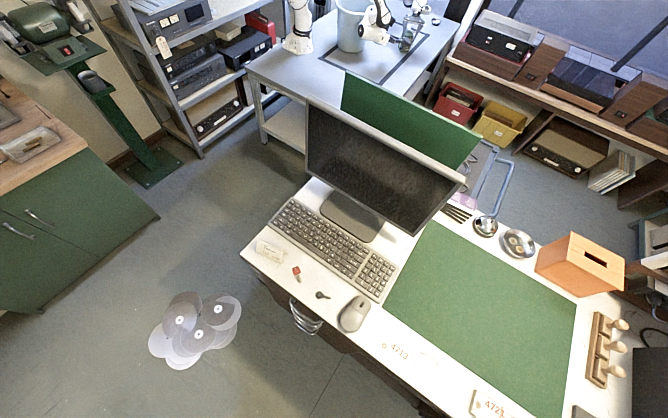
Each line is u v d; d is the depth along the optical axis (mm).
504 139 2484
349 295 764
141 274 1638
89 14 1449
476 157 1250
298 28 1693
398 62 1871
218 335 1501
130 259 1679
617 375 659
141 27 1343
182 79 1686
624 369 729
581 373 714
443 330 735
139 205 1610
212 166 2118
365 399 1414
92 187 1315
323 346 1526
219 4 1726
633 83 1766
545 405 665
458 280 816
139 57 1619
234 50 1922
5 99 1229
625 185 2358
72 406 1289
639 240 2026
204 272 1680
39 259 1288
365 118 785
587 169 2293
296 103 2260
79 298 1537
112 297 1556
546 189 2327
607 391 697
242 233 1843
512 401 665
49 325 1454
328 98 1590
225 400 1356
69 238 1356
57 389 1317
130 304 1545
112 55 1635
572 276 778
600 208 2271
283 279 770
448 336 728
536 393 677
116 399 1318
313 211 876
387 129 766
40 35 1151
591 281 751
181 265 1689
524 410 658
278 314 1592
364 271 783
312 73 1707
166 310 1547
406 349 704
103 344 1432
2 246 1131
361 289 763
